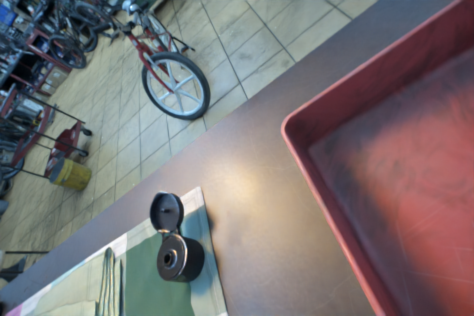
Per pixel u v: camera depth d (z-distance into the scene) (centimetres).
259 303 12.5
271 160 15.6
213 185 17.8
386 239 10.0
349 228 10.6
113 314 17.9
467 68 10.7
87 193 240.1
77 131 276.7
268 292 12.5
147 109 232.4
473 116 9.9
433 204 9.6
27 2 492.3
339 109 12.0
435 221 9.3
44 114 254.5
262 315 12.2
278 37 157.6
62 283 22.7
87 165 268.9
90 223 26.9
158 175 22.5
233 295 13.5
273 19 168.6
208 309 14.0
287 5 165.4
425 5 13.4
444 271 8.6
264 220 14.2
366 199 11.1
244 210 15.3
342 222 9.9
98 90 358.8
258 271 13.2
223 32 203.6
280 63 146.9
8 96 226.2
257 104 18.4
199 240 16.4
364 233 10.6
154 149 195.6
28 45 496.2
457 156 9.7
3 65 548.6
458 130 10.0
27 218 324.7
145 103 240.5
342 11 133.6
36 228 288.9
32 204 335.7
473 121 9.8
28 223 314.0
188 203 18.5
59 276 26.4
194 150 20.8
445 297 8.4
